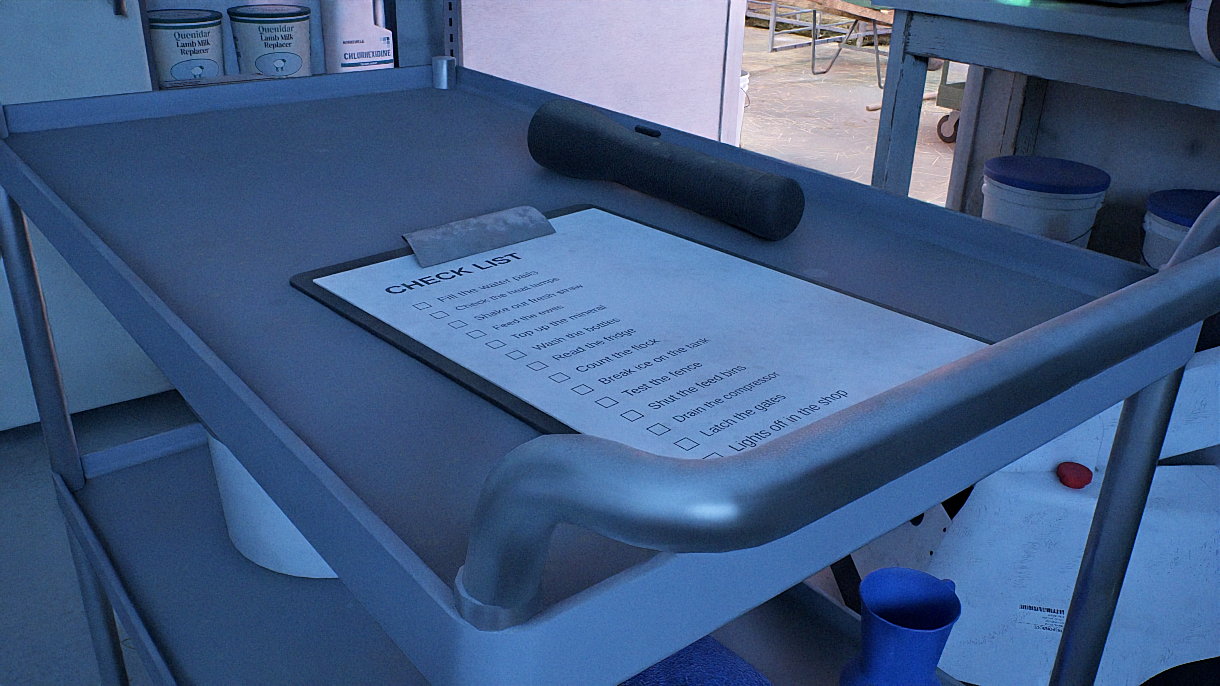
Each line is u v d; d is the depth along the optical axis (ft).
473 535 0.885
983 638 4.192
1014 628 4.145
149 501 3.149
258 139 2.810
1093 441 4.109
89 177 2.431
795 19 24.515
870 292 1.890
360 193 2.373
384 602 1.066
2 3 5.583
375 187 2.421
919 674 2.051
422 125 3.017
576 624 0.955
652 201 2.379
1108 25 5.517
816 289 1.856
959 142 8.696
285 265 1.934
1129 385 1.630
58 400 3.065
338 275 1.854
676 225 2.220
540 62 9.503
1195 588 3.940
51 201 2.028
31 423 6.731
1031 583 4.093
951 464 1.330
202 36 7.738
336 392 1.473
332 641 2.603
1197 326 1.734
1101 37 5.564
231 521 2.875
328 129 2.939
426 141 2.842
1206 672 4.040
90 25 5.868
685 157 2.244
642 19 10.059
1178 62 5.406
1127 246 7.739
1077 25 5.656
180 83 7.512
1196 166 7.201
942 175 13.090
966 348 1.638
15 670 4.686
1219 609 3.953
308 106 3.212
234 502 2.801
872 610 2.157
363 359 1.574
